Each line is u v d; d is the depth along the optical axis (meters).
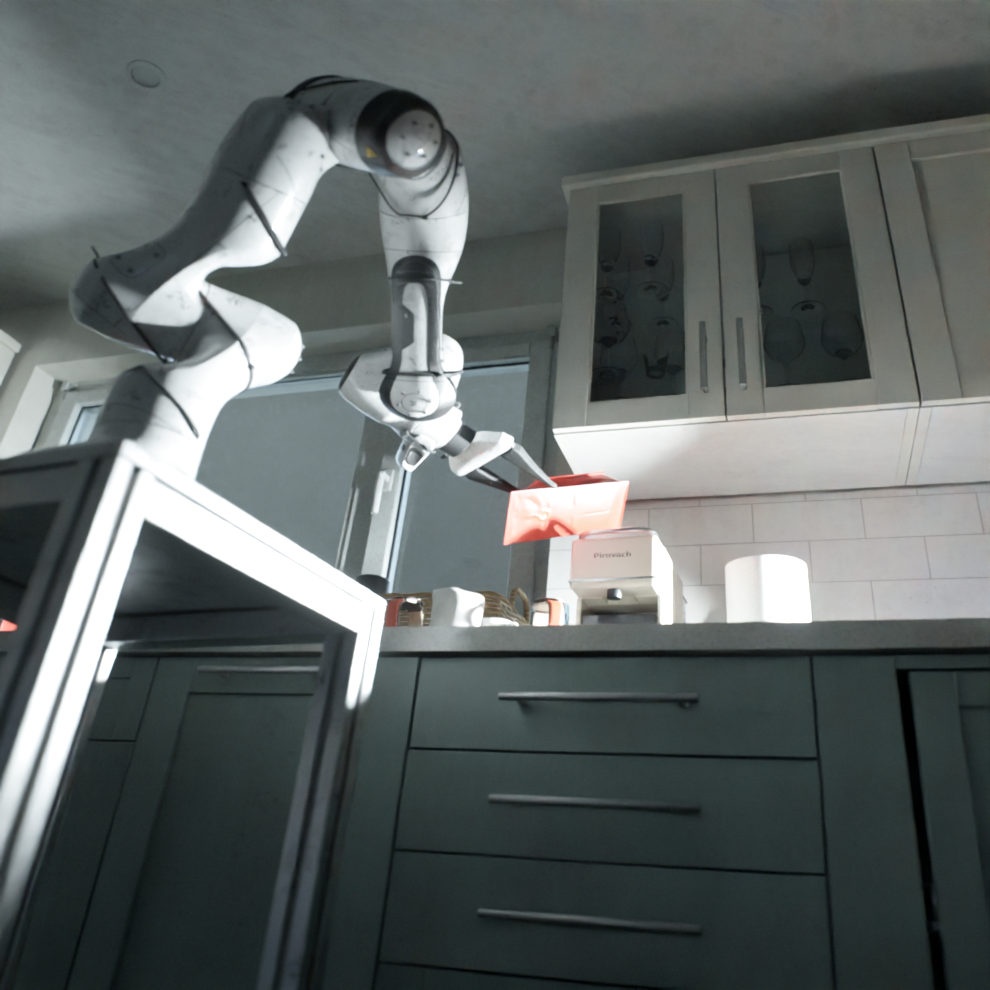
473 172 2.275
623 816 1.046
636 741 1.087
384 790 1.143
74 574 0.616
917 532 1.721
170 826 1.207
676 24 1.848
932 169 1.749
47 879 1.216
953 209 1.684
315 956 0.801
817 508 1.804
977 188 1.694
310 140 0.974
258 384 1.079
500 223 2.439
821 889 0.951
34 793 0.563
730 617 1.451
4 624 1.581
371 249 2.576
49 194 2.456
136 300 0.979
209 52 1.995
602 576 1.402
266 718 1.252
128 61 2.031
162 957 1.116
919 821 1.438
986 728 0.993
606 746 1.094
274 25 1.920
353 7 1.867
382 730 1.186
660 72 1.960
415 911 1.055
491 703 1.164
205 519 0.746
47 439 2.713
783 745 1.037
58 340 2.807
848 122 2.042
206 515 0.747
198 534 0.736
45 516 0.699
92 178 2.388
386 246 1.165
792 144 1.858
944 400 1.480
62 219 2.548
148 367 0.959
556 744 1.112
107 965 1.122
